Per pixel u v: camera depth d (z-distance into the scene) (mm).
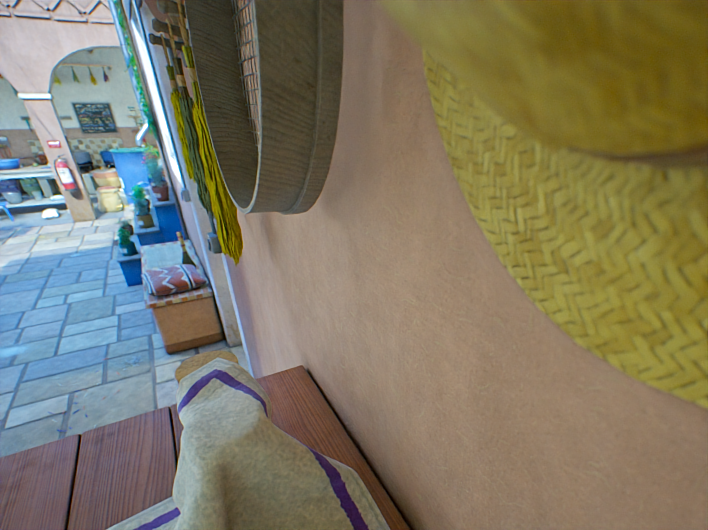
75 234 5808
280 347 1039
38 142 8112
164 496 543
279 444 475
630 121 82
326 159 341
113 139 8698
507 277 244
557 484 254
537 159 176
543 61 71
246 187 497
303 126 310
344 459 600
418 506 476
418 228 317
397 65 286
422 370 375
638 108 77
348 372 581
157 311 2828
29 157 8111
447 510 407
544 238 193
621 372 193
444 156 267
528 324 239
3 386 2665
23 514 519
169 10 624
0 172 6394
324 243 523
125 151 4926
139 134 5173
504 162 198
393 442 493
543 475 263
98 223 6335
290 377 781
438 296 317
